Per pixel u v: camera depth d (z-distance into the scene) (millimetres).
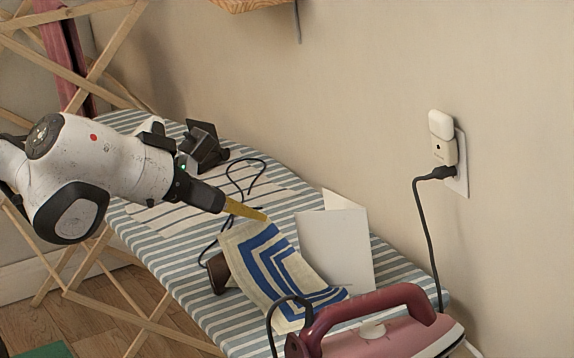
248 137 2574
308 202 2189
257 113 2469
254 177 2292
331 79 2079
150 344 3395
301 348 1583
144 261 2034
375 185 2083
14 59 3320
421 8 1711
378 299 1637
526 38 1507
